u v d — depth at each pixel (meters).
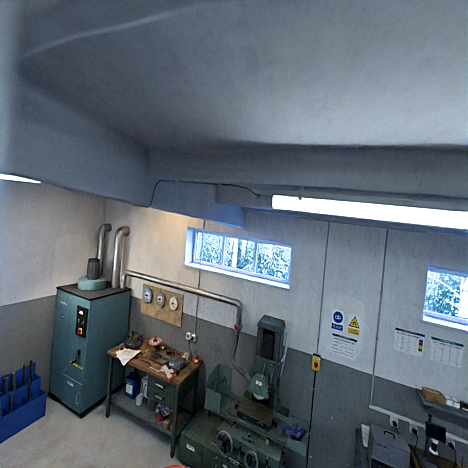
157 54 0.638
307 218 2.935
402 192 1.001
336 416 2.848
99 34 0.599
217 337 3.466
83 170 1.125
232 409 2.611
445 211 0.942
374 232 2.731
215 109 0.880
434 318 2.644
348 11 0.442
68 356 3.503
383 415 2.666
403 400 2.598
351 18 0.455
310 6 0.444
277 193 1.197
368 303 2.742
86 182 1.144
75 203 3.844
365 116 0.772
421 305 2.552
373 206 1.037
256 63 0.613
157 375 3.094
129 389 3.604
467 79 0.556
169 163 1.444
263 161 1.216
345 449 2.805
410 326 2.586
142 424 3.447
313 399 2.950
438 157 0.937
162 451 3.097
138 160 1.435
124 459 2.930
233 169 1.285
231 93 0.763
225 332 3.419
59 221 3.639
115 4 0.318
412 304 2.582
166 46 0.603
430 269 2.690
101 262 4.175
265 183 1.226
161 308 3.832
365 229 2.767
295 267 3.061
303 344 3.007
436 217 0.955
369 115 0.763
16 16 0.369
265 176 1.220
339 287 2.861
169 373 3.104
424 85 0.597
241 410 2.517
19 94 0.874
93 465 2.812
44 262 3.493
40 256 3.437
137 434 3.282
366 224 2.619
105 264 4.354
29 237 3.290
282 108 0.802
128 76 0.759
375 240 2.726
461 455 2.405
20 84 0.873
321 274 2.940
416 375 2.558
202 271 3.580
